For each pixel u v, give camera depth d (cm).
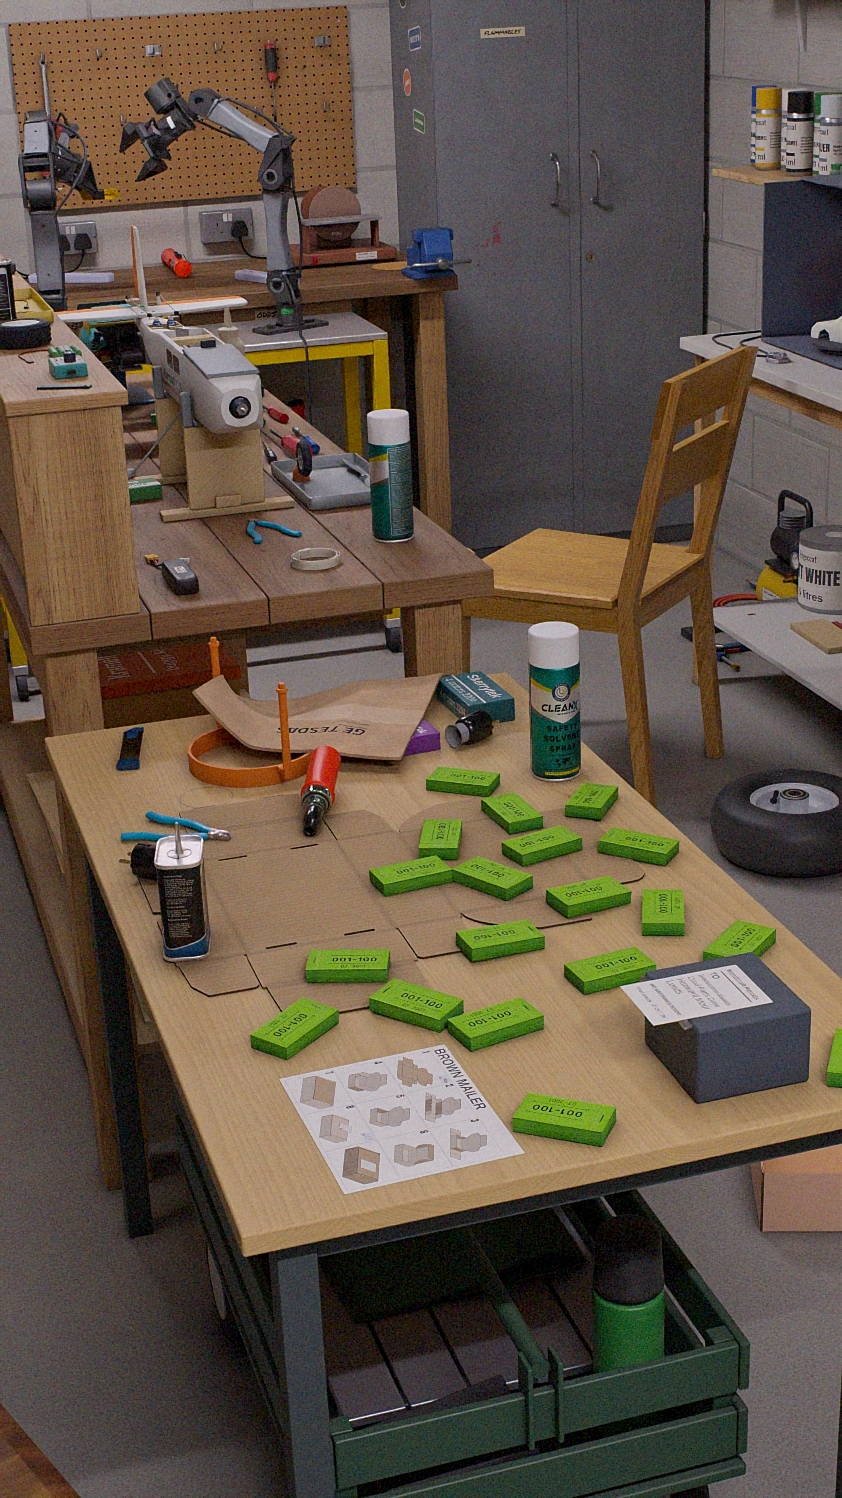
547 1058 186.6
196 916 205.3
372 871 221.8
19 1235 294.7
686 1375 208.6
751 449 581.7
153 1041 306.0
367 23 576.0
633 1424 215.9
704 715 453.3
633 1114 177.1
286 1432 176.5
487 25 546.4
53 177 481.7
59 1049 345.1
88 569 267.7
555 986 199.4
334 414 613.2
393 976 202.1
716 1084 177.7
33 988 366.0
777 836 390.7
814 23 509.9
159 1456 249.7
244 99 571.0
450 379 578.0
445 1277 239.0
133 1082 284.2
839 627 474.0
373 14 575.6
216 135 572.2
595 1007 195.2
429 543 298.0
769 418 567.9
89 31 552.5
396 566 287.6
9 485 289.3
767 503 576.7
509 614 425.2
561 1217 251.2
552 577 427.5
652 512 401.2
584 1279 239.3
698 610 444.9
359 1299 236.4
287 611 277.8
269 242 504.1
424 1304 235.8
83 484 263.6
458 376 578.4
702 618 445.1
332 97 578.1
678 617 550.9
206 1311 276.4
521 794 244.8
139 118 564.3
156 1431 254.0
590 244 576.5
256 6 565.4
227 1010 197.6
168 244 581.0
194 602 275.5
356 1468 199.9
